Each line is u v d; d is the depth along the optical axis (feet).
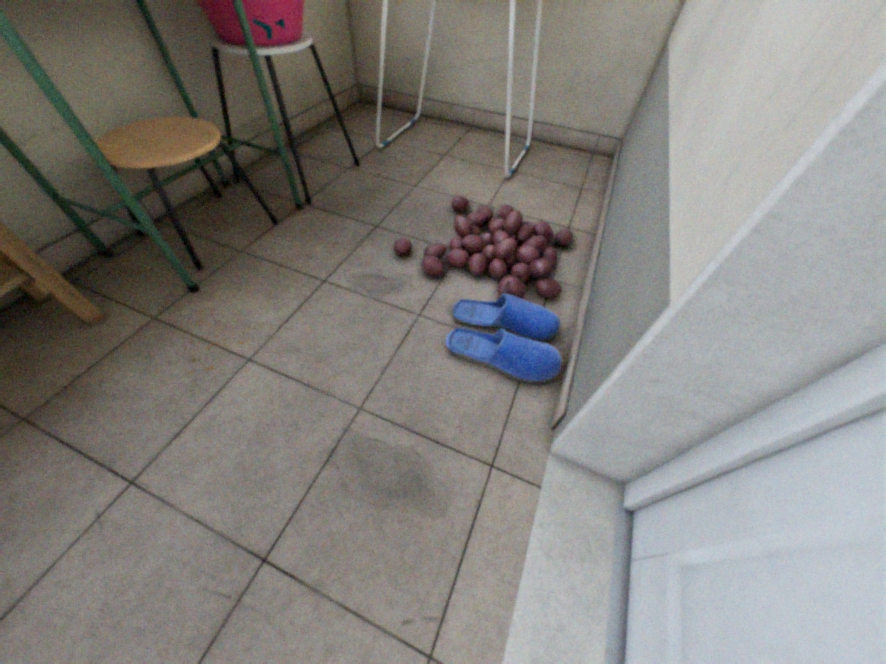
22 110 2.795
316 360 2.876
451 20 5.163
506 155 4.617
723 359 1.321
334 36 5.527
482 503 2.247
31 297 3.133
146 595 1.877
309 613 1.862
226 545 2.037
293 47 3.460
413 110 6.315
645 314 1.560
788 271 1.013
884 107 0.719
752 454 1.396
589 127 5.447
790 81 1.053
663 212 1.858
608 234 3.424
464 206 4.247
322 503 2.202
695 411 1.584
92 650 1.733
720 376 1.385
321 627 1.829
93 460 2.299
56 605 1.834
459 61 5.501
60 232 3.265
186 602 1.867
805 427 1.192
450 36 5.310
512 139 5.830
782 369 1.252
